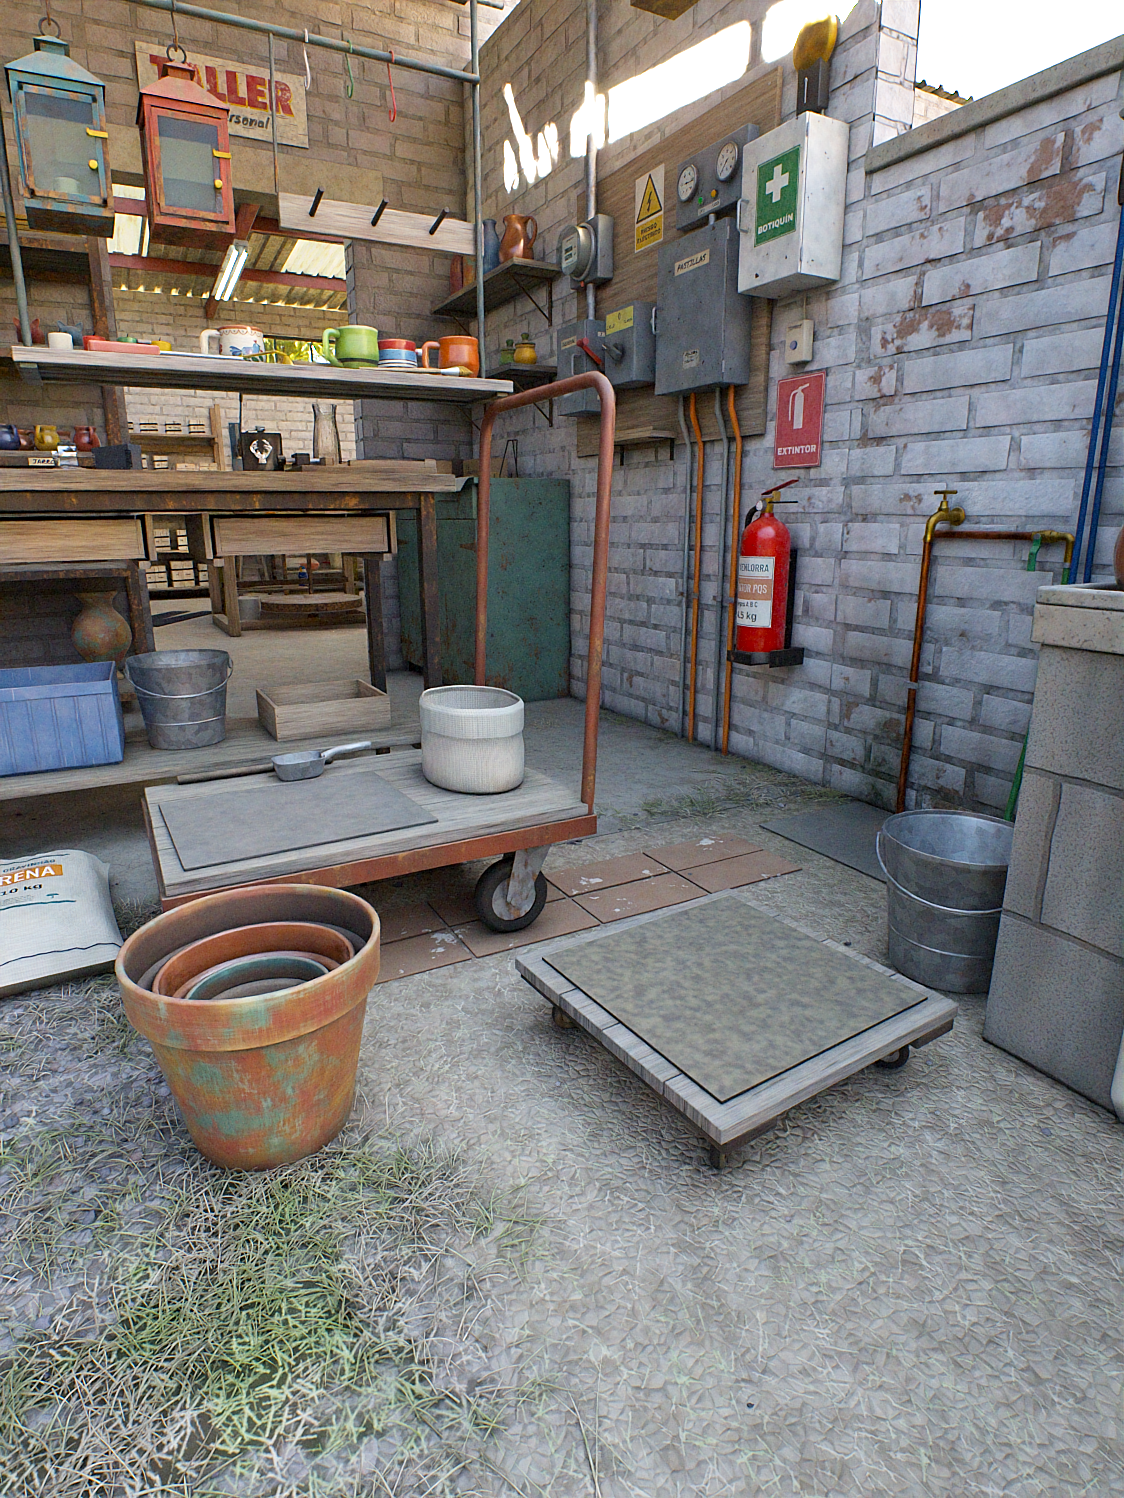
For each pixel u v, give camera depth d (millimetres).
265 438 1973
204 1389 719
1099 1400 710
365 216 1595
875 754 2181
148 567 1844
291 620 5962
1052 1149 1004
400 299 3827
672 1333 781
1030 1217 905
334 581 6507
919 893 1320
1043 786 1089
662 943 1265
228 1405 709
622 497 3054
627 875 1788
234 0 3254
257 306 8273
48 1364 738
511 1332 783
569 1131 1046
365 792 1541
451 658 3615
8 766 1823
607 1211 923
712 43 2348
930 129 1790
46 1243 878
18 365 1331
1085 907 1059
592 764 1473
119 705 2080
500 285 3379
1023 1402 710
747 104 2236
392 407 3922
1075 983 1083
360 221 1593
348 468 1896
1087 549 1622
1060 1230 887
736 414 2441
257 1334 780
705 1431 693
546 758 2677
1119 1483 645
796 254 2006
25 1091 1117
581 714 3273
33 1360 751
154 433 7744
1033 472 1720
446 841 1368
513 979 1396
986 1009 1208
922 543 1973
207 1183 962
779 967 1194
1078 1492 640
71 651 3510
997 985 1186
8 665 3412
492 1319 796
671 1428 696
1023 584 1769
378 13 3510
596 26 2732
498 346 3764
